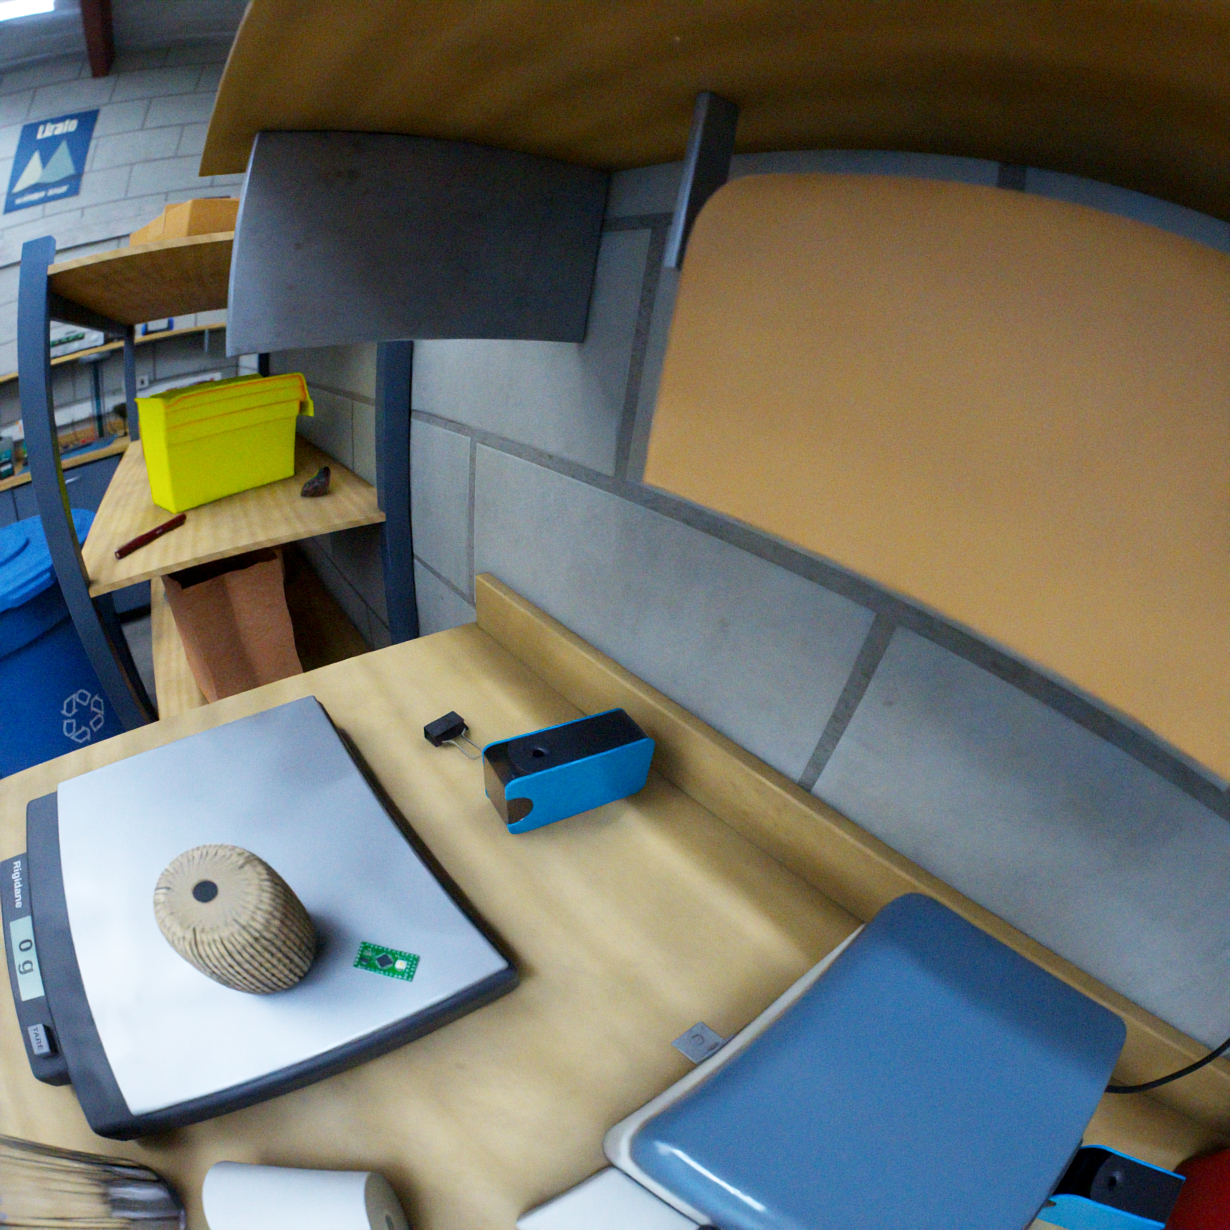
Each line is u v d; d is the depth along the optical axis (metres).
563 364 0.402
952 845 0.296
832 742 0.346
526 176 0.253
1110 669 0.108
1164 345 0.070
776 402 0.154
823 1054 0.149
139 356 1.610
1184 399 0.073
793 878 0.375
